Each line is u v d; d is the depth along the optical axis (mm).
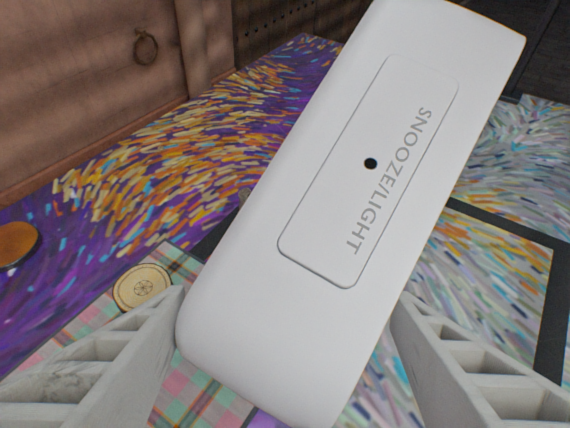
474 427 61
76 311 485
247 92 886
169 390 417
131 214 604
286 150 100
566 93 2665
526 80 2786
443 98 99
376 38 107
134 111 1163
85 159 1082
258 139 757
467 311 501
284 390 85
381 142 96
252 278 89
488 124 818
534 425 57
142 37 1041
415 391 88
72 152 1053
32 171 984
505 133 796
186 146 734
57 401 71
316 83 926
